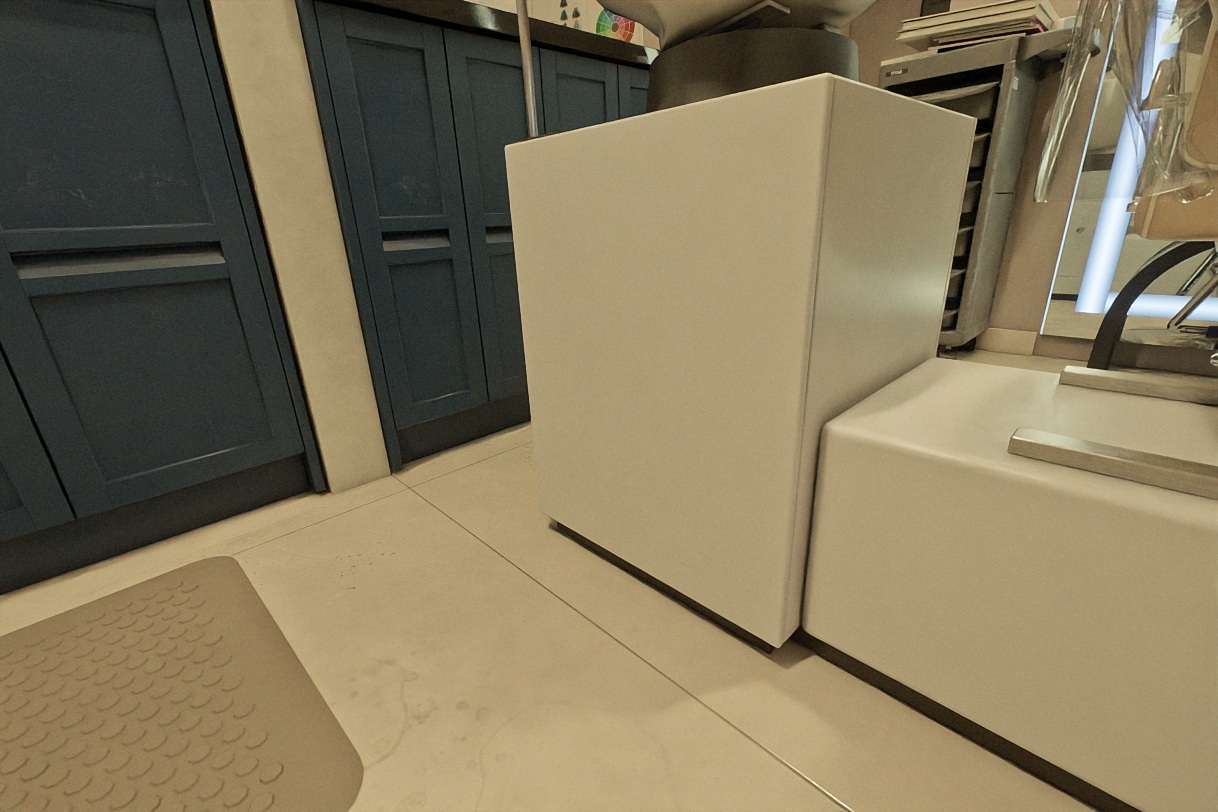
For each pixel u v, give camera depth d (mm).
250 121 848
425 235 1076
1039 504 413
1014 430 490
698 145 500
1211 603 357
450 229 1096
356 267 987
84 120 736
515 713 576
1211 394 522
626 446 692
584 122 1276
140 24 752
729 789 490
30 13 683
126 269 794
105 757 541
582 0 1640
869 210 507
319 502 1043
